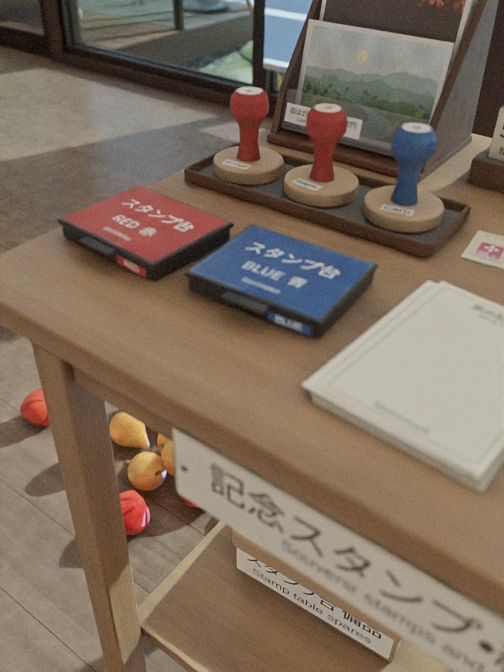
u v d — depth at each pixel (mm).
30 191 2437
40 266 478
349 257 464
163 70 3419
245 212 553
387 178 615
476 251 505
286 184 559
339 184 554
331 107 530
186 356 397
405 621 339
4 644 1069
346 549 340
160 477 1296
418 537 298
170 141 2868
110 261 485
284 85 665
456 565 291
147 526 1258
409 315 424
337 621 771
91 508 598
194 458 389
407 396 362
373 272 458
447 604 312
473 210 564
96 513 607
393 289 462
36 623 1099
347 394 363
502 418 349
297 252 468
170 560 1199
